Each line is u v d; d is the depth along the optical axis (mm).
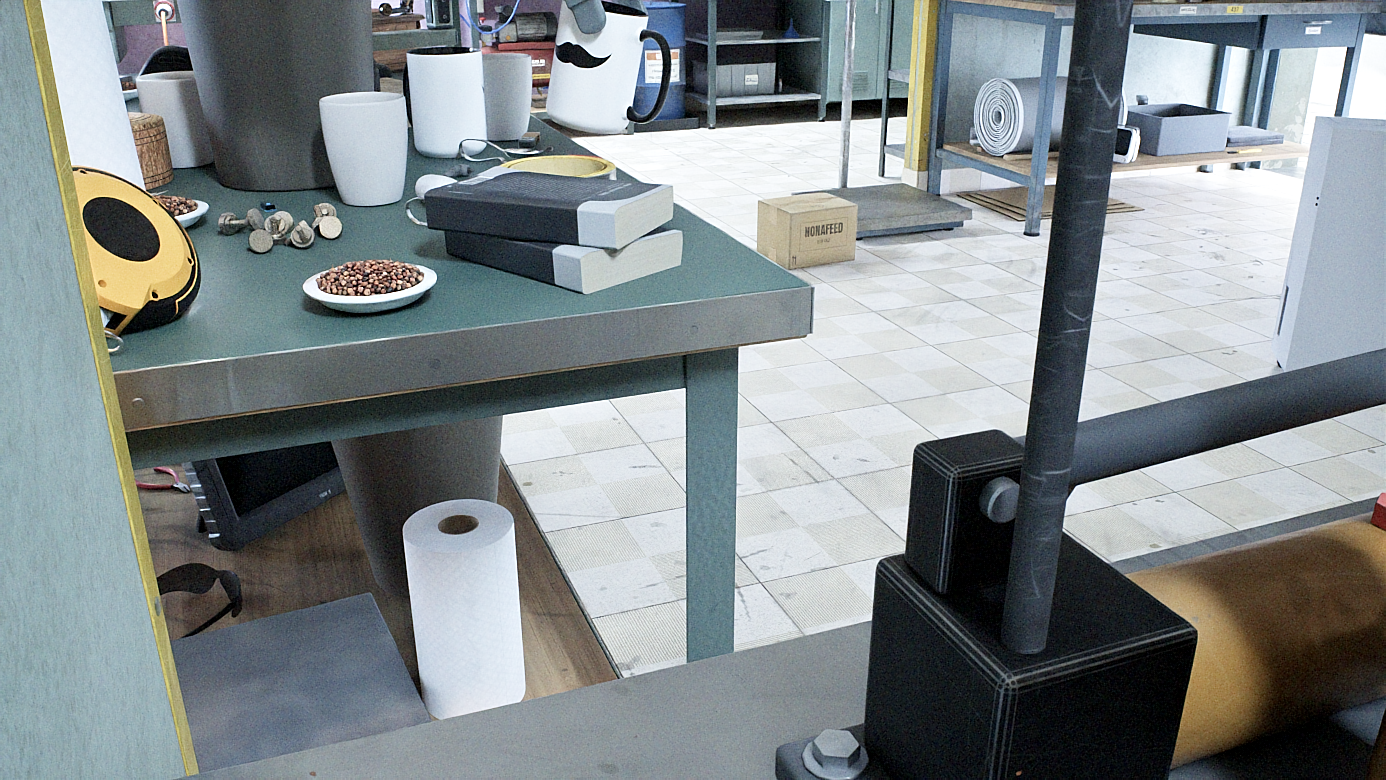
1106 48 237
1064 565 335
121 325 760
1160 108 4664
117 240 769
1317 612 345
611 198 876
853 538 2119
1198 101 5082
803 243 3709
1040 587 287
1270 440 2511
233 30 1090
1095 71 239
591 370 881
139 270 770
